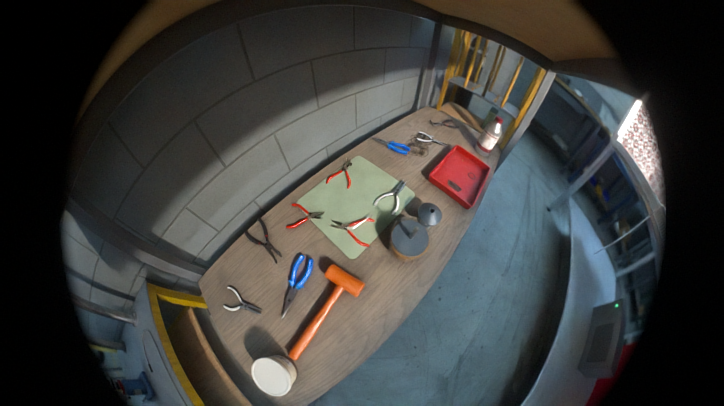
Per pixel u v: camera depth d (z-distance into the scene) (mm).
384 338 384
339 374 331
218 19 92
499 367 420
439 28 486
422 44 643
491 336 511
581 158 924
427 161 690
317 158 763
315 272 473
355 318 412
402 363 499
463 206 575
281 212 570
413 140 759
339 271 438
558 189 952
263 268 472
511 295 592
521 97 1268
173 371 125
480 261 691
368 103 751
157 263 251
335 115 663
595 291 284
